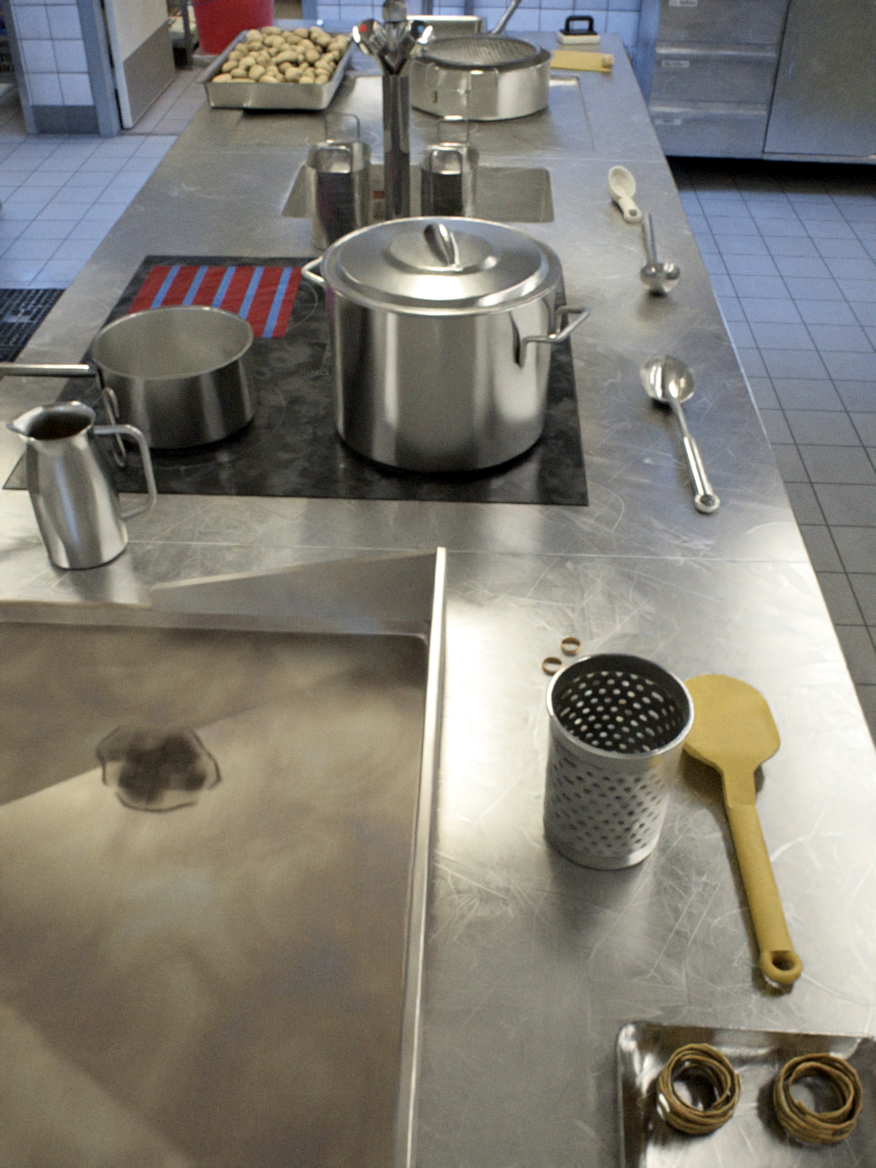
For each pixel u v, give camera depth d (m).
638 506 1.320
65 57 5.109
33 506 1.181
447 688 1.080
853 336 3.737
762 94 4.523
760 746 0.980
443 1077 0.776
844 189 4.864
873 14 4.306
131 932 0.890
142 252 1.900
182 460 1.388
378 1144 0.760
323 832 0.971
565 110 2.613
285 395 1.515
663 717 0.909
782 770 1.001
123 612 1.168
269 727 1.068
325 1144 0.760
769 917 0.861
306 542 1.260
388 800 0.999
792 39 4.383
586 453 1.410
